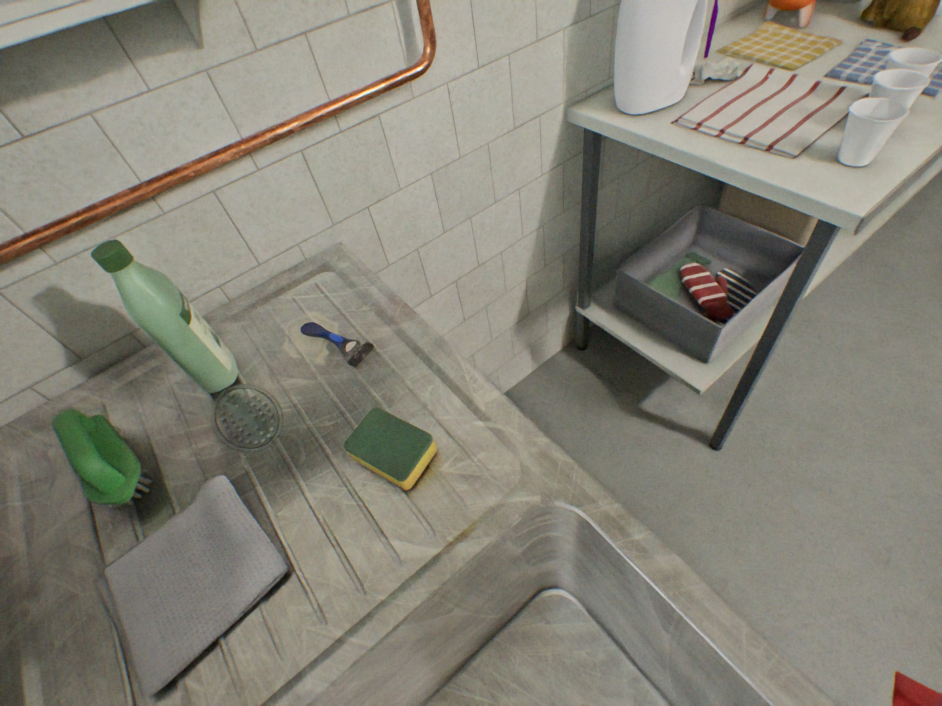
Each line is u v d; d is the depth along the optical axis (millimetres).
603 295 1639
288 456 617
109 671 483
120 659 486
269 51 690
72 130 604
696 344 1389
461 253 1170
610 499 520
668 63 967
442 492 558
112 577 531
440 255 1129
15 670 489
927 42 1090
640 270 1586
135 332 788
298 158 799
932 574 1187
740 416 1524
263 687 456
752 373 1166
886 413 1467
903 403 1481
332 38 732
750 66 1086
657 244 1562
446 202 1052
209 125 694
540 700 657
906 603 1156
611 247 1610
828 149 878
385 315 753
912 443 1399
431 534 528
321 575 516
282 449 622
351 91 758
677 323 1400
